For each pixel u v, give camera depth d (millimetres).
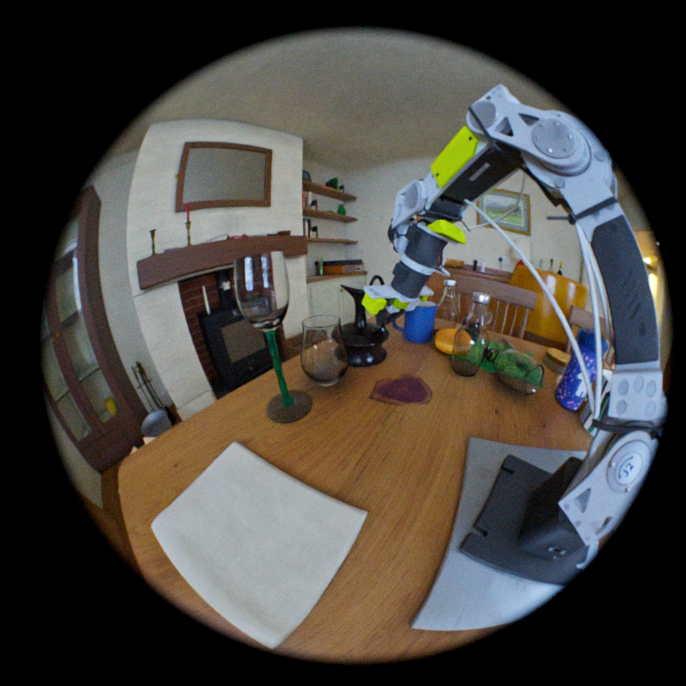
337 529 116
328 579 69
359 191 2141
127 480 74
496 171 102
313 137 1078
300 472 175
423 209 193
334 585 66
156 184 386
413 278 272
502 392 273
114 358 559
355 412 263
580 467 56
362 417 254
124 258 543
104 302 470
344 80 342
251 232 1148
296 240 1363
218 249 885
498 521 87
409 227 237
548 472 107
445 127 776
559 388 218
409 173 1674
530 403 234
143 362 882
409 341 474
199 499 112
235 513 113
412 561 84
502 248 1495
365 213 2256
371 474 175
